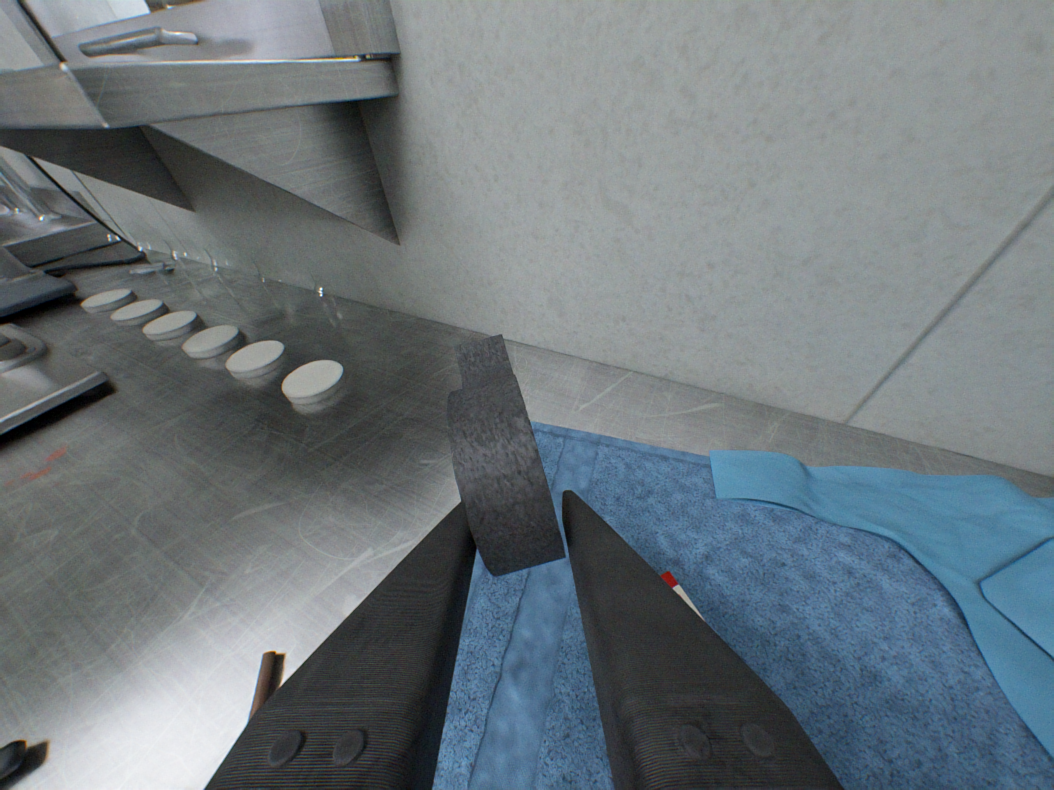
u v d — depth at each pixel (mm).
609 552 97
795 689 185
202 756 181
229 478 310
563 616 215
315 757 51
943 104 187
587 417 342
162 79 187
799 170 229
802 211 241
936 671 188
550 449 310
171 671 208
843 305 265
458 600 86
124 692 202
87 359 465
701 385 367
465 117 302
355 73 276
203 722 191
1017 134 183
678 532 250
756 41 202
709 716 56
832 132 212
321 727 55
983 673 186
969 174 198
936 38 175
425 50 283
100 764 181
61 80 166
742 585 223
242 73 215
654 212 283
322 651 68
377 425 348
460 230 380
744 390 349
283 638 218
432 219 388
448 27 266
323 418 360
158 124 227
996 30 167
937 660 191
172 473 318
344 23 267
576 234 324
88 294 621
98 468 326
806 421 324
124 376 432
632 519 259
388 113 332
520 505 105
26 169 824
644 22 218
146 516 286
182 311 528
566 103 263
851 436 309
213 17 324
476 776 168
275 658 211
